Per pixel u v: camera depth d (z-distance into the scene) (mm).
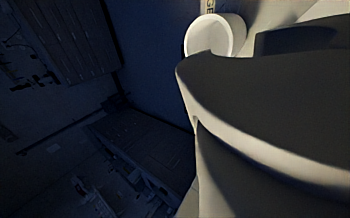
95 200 1756
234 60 51
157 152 1591
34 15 1086
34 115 1619
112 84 2357
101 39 1588
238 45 177
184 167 1389
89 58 1541
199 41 218
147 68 1738
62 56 1335
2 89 1358
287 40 67
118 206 1668
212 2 218
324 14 157
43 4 1130
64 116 1887
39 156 1782
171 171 1367
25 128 1587
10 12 1070
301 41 60
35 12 1107
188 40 187
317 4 156
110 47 1703
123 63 2026
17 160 1611
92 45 1527
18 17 1063
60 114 1839
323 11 156
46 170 1899
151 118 2198
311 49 55
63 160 2050
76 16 1334
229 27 145
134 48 1678
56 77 1475
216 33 230
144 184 1741
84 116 2117
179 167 1395
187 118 1800
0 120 1407
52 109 1749
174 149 1603
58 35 1265
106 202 1672
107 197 1772
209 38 241
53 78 1466
